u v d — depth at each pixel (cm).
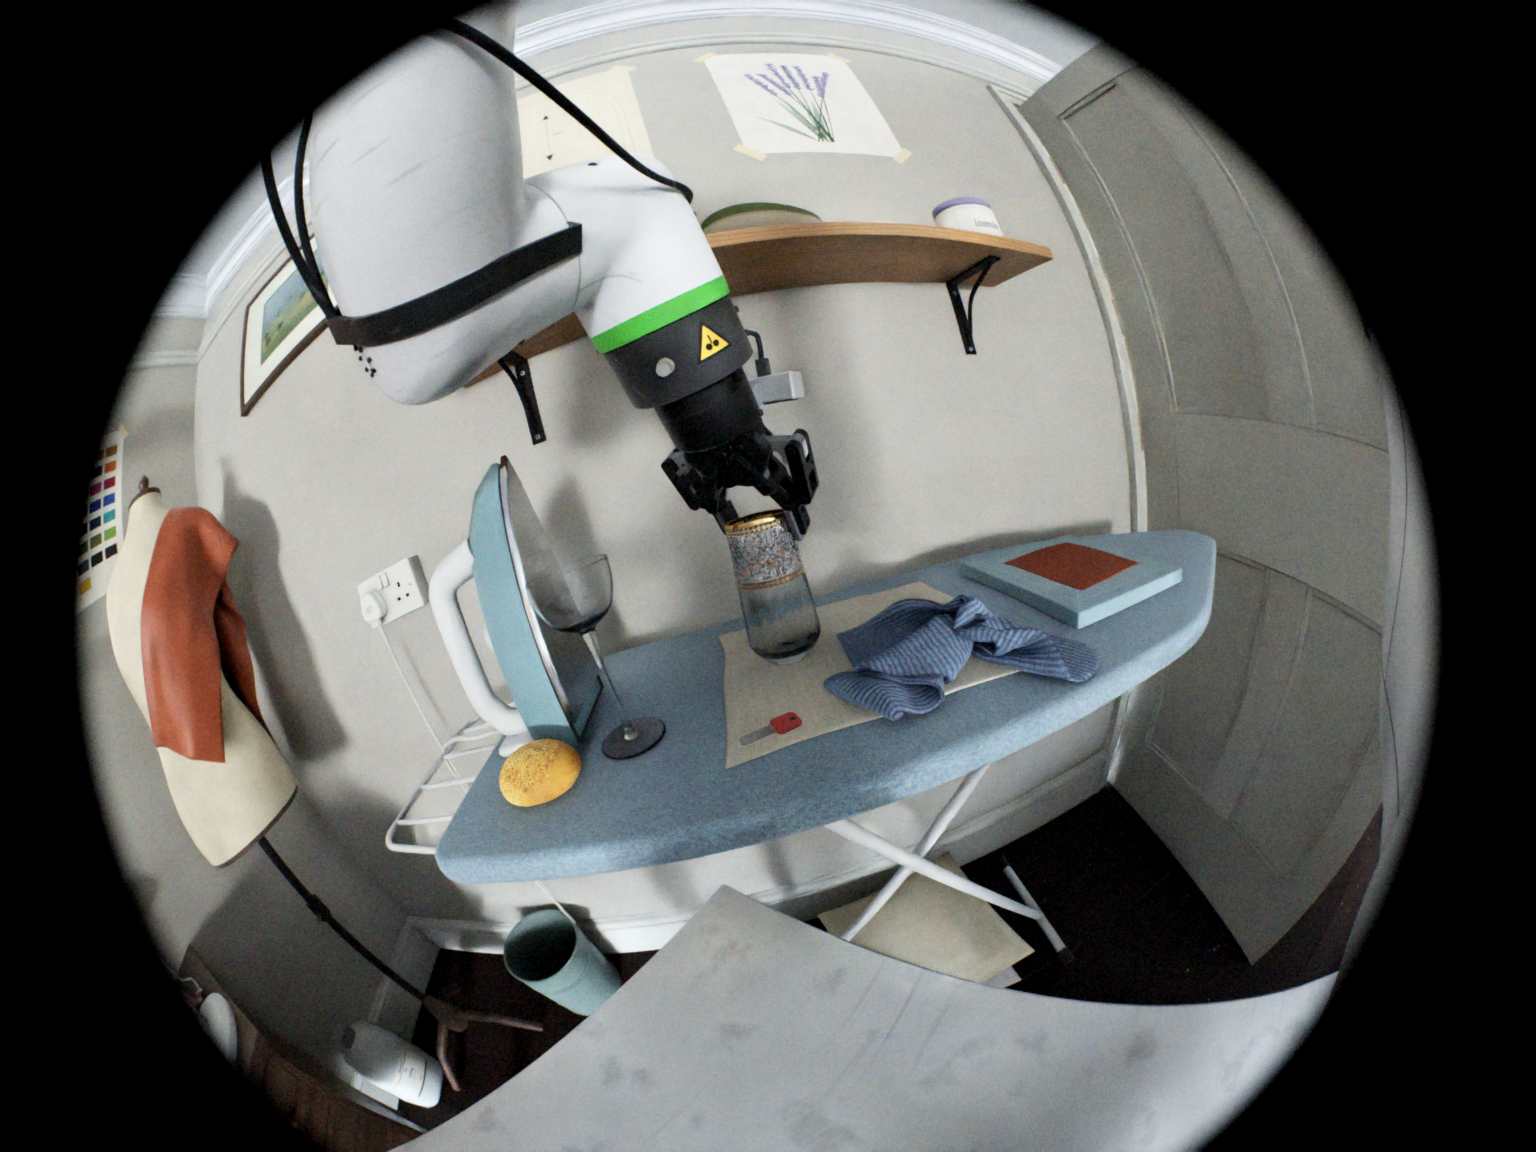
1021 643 30.1
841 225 33.7
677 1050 13.0
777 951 17.9
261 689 55.5
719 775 29.5
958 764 25.7
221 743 25.1
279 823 52.6
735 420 28.7
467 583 58.5
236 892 26.6
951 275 47.2
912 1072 10.0
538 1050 61.5
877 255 40.4
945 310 52.8
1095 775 95.5
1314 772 23.5
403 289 8.9
